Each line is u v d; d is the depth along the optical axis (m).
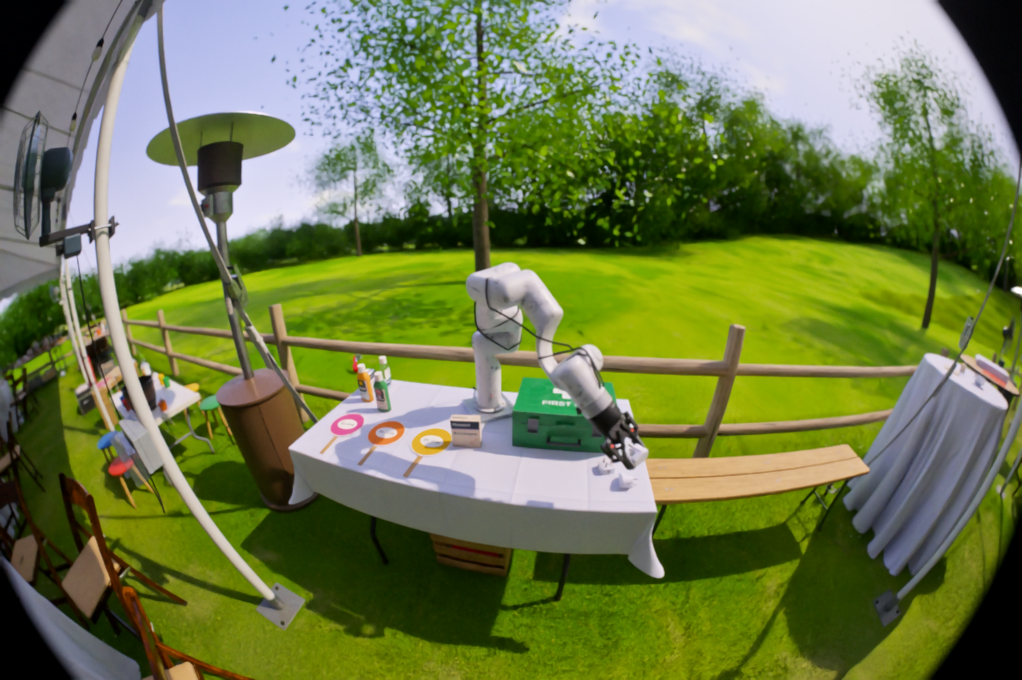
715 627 0.730
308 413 1.251
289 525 1.301
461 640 0.856
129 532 0.733
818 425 1.390
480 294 0.840
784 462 1.074
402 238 25.622
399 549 1.290
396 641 0.819
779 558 0.924
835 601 0.516
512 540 0.841
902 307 5.960
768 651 0.501
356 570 1.132
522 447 1.011
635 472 0.857
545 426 0.966
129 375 0.435
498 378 1.172
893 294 7.025
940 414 0.416
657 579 1.055
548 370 0.787
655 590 1.001
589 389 0.666
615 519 0.735
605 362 1.594
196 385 2.133
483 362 1.129
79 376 2.292
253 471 1.296
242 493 1.436
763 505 1.292
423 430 1.097
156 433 0.508
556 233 24.413
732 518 1.279
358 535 1.339
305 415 2.289
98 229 0.291
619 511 0.723
